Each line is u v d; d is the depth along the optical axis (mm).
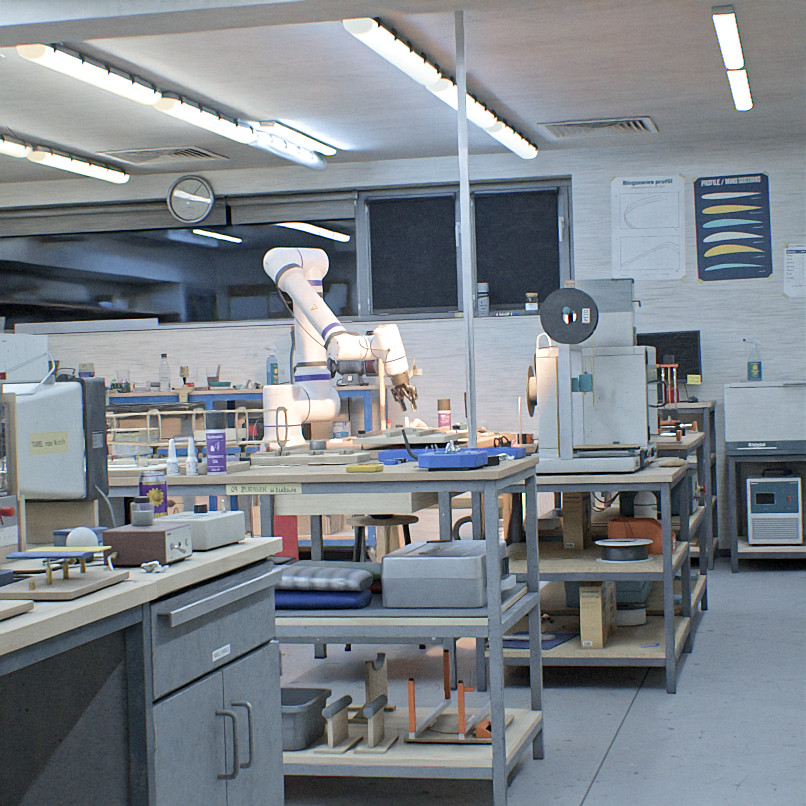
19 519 3031
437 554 4467
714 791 4458
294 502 6143
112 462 4691
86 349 10703
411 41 6607
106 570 2813
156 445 4986
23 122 8329
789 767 4696
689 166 9843
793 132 9575
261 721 3186
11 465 3023
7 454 3024
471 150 9914
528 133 9277
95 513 3311
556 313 6024
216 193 10488
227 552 3044
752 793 4425
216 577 3301
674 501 7258
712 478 9801
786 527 9110
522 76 7472
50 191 10733
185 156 9744
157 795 2672
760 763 4754
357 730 4687
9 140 8671
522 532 6806
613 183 9942
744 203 9777
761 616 7509
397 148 9723
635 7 6112
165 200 10741
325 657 6760
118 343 10654
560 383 5903
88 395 3274
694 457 9403
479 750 4391
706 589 7741
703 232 9833
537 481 5878
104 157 9712
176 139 9081
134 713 2624
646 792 4470
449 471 4278
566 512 6416
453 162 10152
